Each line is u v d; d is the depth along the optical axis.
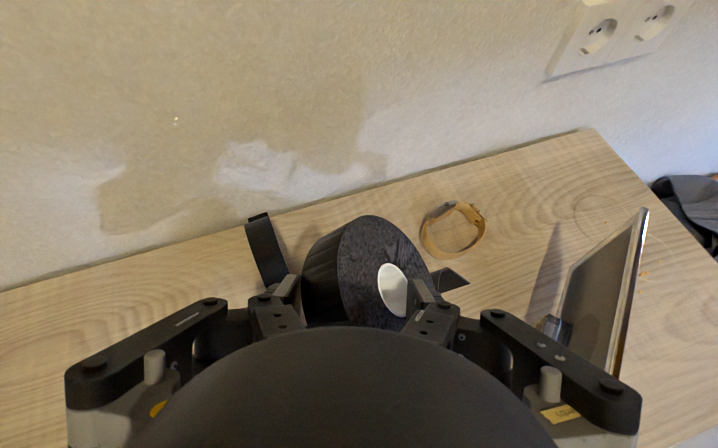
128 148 0.322
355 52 0.316
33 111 0.269
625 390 0.088
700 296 0.404
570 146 0.515
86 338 0.384
